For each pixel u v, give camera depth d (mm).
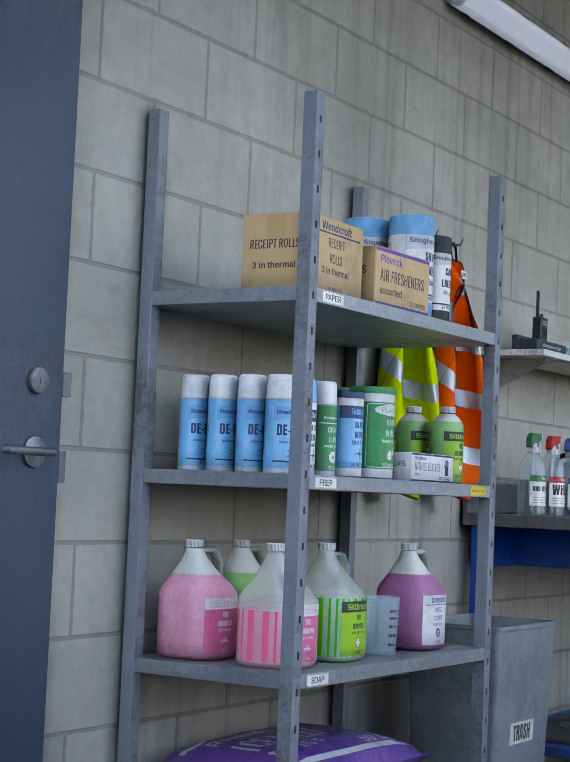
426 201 4776
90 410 3410
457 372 4784
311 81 4201
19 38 3131
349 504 4295
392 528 4589
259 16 3984
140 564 3489
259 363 3983
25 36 3146
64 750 3336
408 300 3739
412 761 3780
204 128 3777
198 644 3446
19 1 3131
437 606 3920
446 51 4893
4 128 3094
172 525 3666
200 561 3502
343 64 4347
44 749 3281
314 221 3322
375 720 4501
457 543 4958
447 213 4898
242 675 3318
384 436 3705
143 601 3499
